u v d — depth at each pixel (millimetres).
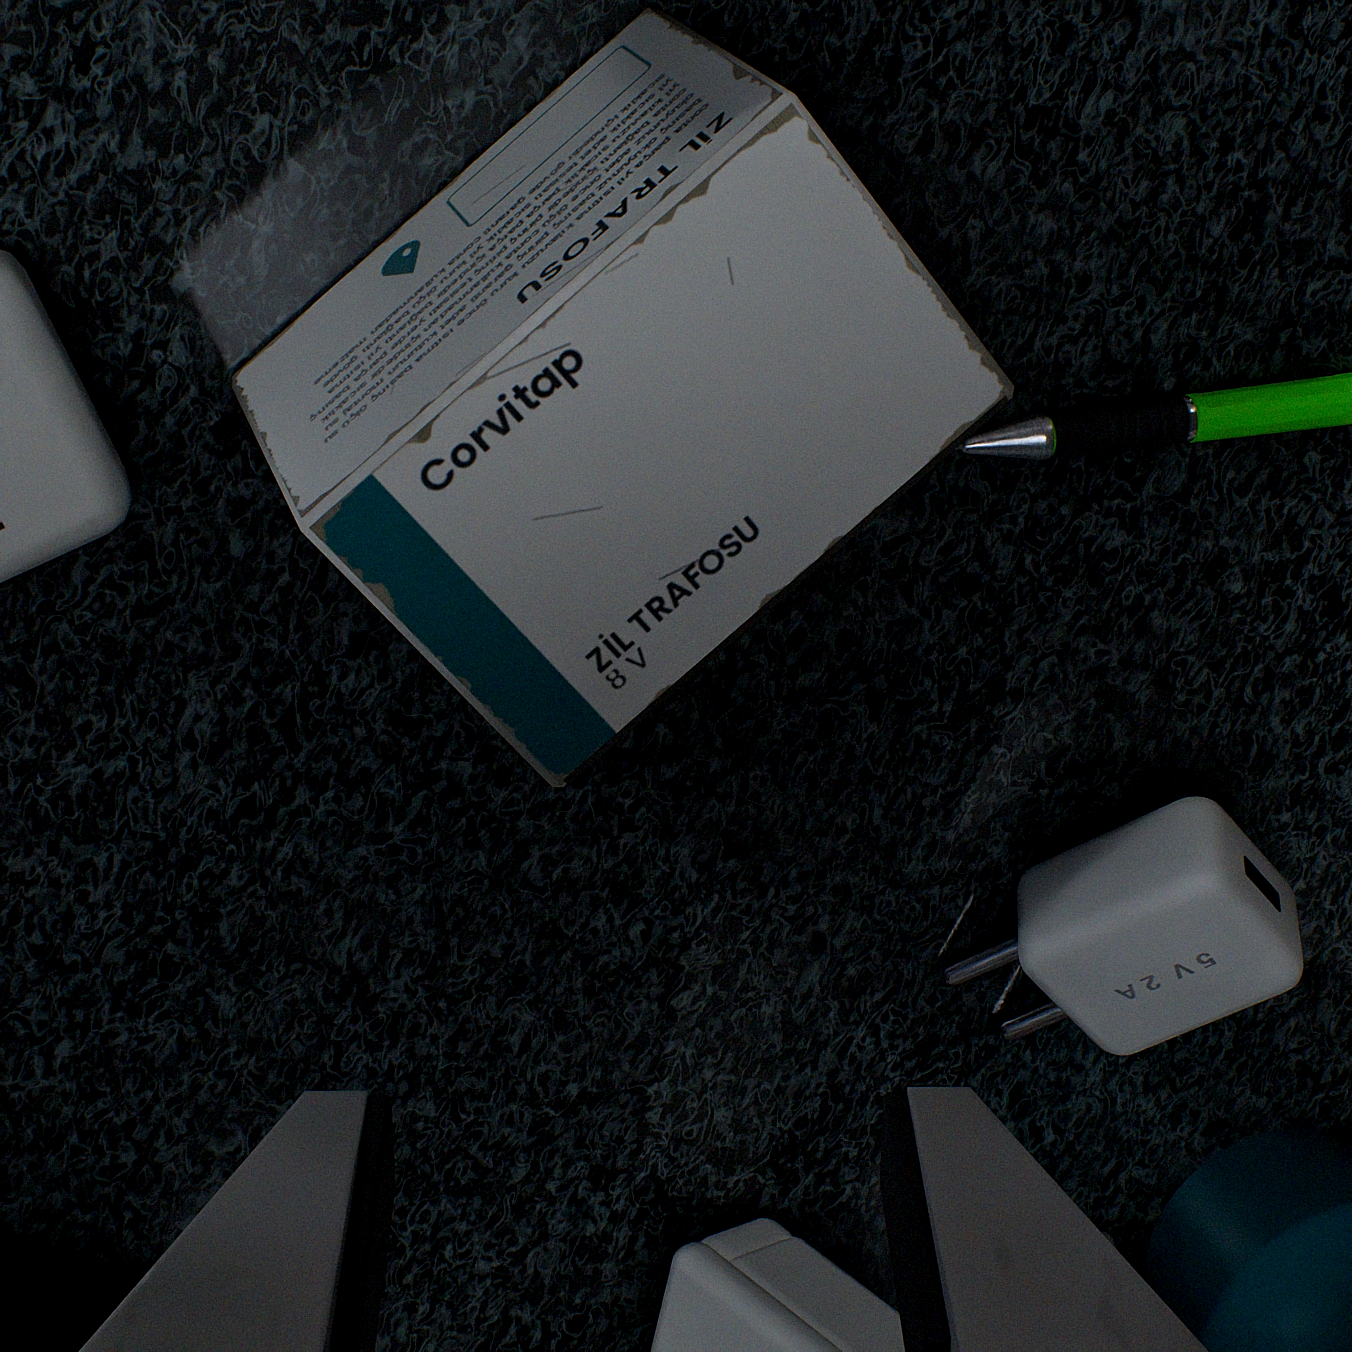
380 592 359
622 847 465
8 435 383
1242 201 448
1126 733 486
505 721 372
